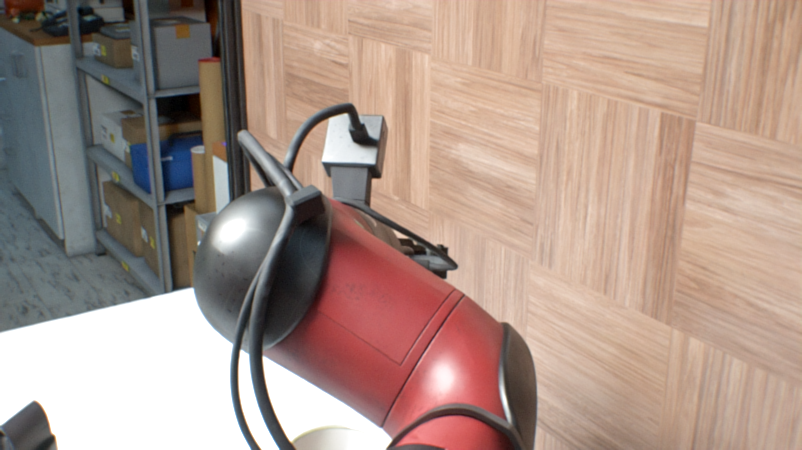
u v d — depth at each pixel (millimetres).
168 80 2956
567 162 856
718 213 721
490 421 407
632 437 852
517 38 882
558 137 860
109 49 3323
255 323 446
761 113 671
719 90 698
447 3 965
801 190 656
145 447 1088
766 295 697
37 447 869
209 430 1123
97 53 3440
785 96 652
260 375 452
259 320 446
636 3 751
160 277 3077
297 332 457
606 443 884
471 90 959
